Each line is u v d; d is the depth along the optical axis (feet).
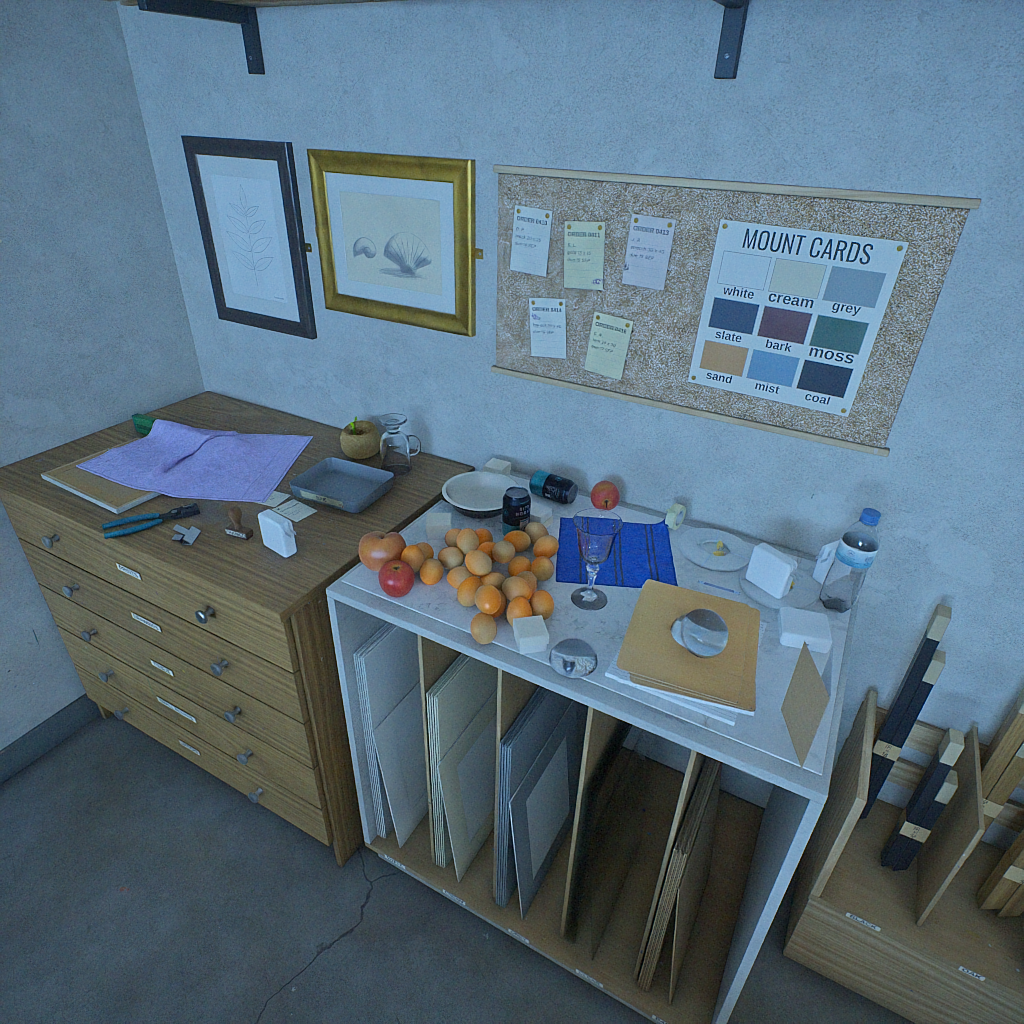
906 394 3.803
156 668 5.406
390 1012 4.696
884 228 3.468
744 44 3.434
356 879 5.493
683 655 3.485
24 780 6.203
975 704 4.441
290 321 5.826
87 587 5.339
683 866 3.759
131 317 6.063
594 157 4.042
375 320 5.438
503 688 3.893
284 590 4.125
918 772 4.815
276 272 5.665
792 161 3.563
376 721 4.780
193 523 4.747
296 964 4.941
